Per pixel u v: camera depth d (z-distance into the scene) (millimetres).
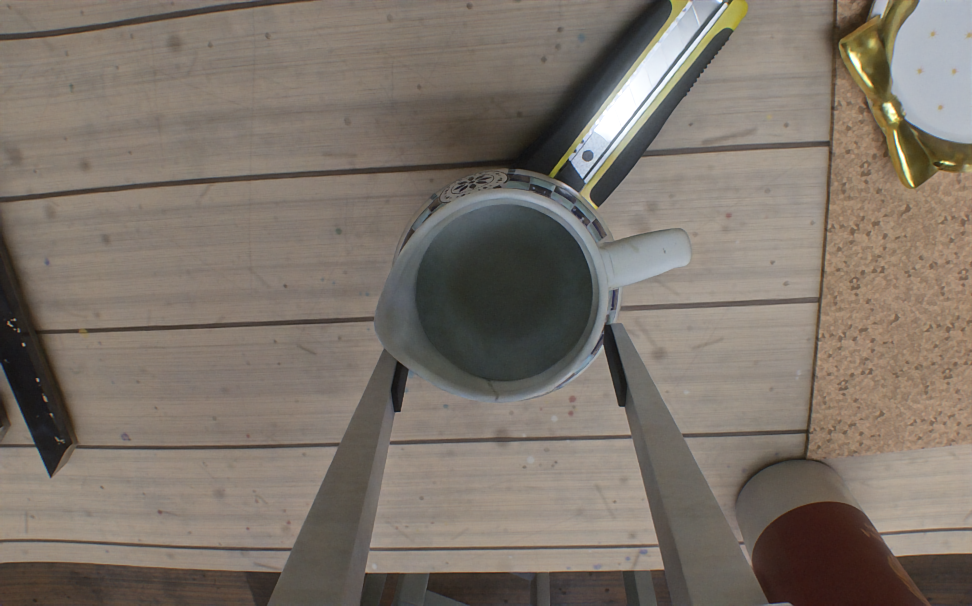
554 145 323
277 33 332
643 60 306
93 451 443
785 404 395
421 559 460
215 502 452
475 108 340
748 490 409
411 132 347
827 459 409
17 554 489
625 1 316
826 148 337
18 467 454
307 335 397
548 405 406
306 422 421
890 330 368
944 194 337
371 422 176
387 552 459
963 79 309
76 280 393
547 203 196
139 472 447
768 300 371
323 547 141
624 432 410
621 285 212
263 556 468
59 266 390
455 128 344
